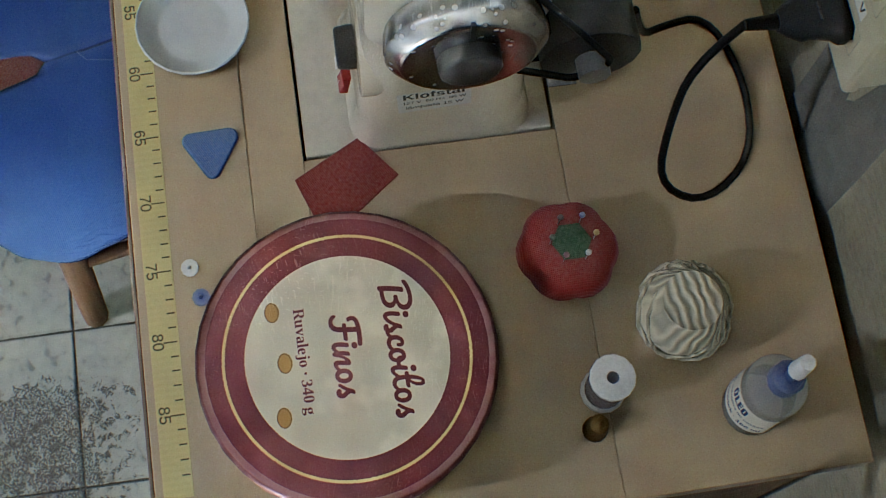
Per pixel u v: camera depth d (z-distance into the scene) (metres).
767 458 0.905
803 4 0.782
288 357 0.844
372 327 0.852
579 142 0.970
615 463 0.900
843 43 0.788
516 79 0.906
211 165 0.947
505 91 0.914
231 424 0.829
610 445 0.903
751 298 0.939
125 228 1.260
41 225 1.260
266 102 0.970
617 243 0.924
